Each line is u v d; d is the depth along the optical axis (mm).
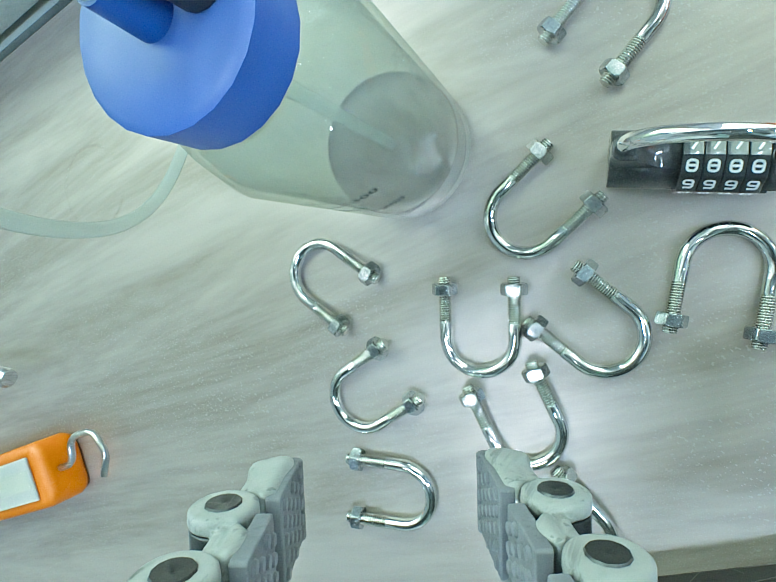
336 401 275
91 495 364
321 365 283
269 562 95
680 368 217
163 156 314
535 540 88
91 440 359
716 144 184
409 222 258
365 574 284
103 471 325
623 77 209
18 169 366
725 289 209
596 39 219
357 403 277
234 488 314
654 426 223
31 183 362
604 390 229
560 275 233
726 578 208
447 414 258
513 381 244
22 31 361
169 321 322
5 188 373
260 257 293
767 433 207
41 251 363
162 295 323
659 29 210
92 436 326
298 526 125
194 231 309
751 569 208
